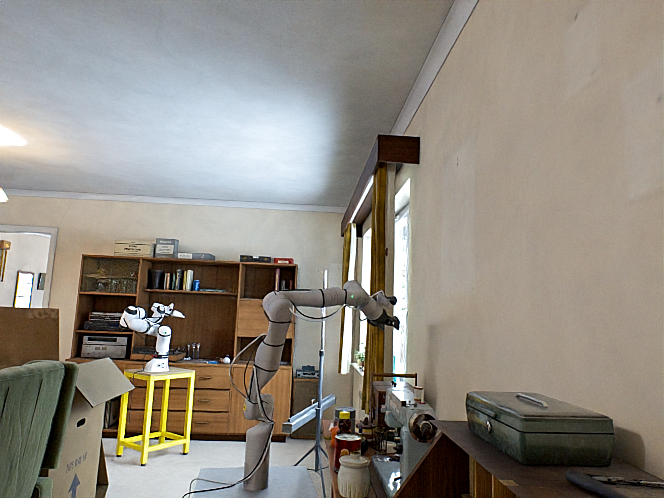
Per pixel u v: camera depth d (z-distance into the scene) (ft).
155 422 14.892
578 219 3.353
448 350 6.170
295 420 9.833
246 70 7.932
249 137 10.991
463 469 3.457
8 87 8.924
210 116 9.885
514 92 4.527
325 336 17.126
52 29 6.972
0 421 5.026
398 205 11.371
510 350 4.340
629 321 2.778
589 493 2.148
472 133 5.655
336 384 16.924
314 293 5.618
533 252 3.993
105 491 8.766
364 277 15.839
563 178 3.577
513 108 4.532
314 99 8.904
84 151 12.482
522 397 3.044
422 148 8.161
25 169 14.407
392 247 8.564
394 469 4.996
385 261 8.421
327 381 16.918
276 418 15.148
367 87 8.352
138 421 14.863
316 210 17.704
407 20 6.421
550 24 3.892
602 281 3.048
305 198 16.617
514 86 4.533
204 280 17.036
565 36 3.648
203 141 11.376
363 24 6.549
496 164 4.879
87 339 15.542
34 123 10.669
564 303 3.480
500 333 4.577
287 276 17.251
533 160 4.073
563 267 3.517
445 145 6.769
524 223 4.184
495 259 4.785
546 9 3.973
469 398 3.251
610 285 2.967
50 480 6.320
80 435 7.550
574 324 3.339
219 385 15.169
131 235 17.154
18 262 25.286
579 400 3.235
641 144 2.750
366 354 9.316
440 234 6.802
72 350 15.322
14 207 17.014
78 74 8.307
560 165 3.629
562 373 3.461
